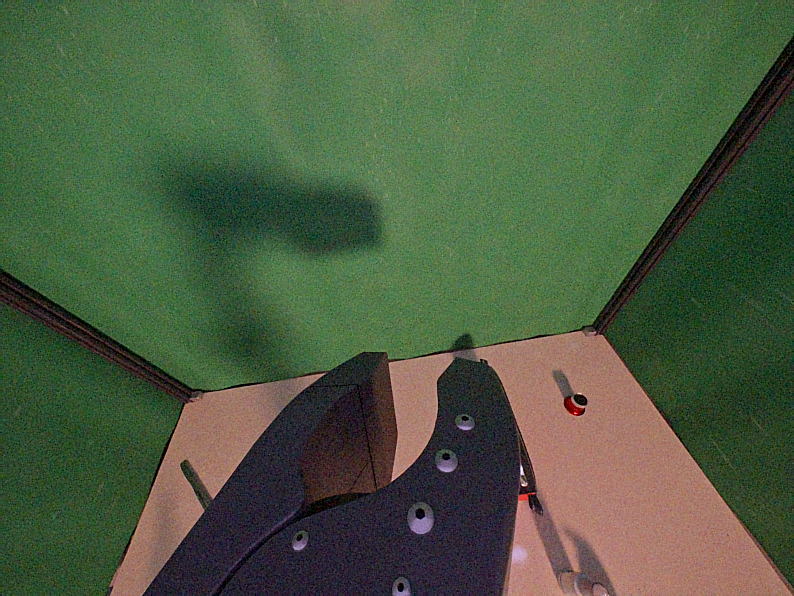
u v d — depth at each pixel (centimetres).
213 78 26.3
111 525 47.8
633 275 54.2
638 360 58.8
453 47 26.8
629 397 57.8
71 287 41.2
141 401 56.5
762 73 31.7
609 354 64.3
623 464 50.4
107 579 46.3
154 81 25.8
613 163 38.0
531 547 44.5
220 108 28.0
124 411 53.1
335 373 12.0
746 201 37.4
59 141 28.2
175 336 52.6
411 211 39.3
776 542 40.1
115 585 46.4
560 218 43.3
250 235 38.7
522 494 40.8
